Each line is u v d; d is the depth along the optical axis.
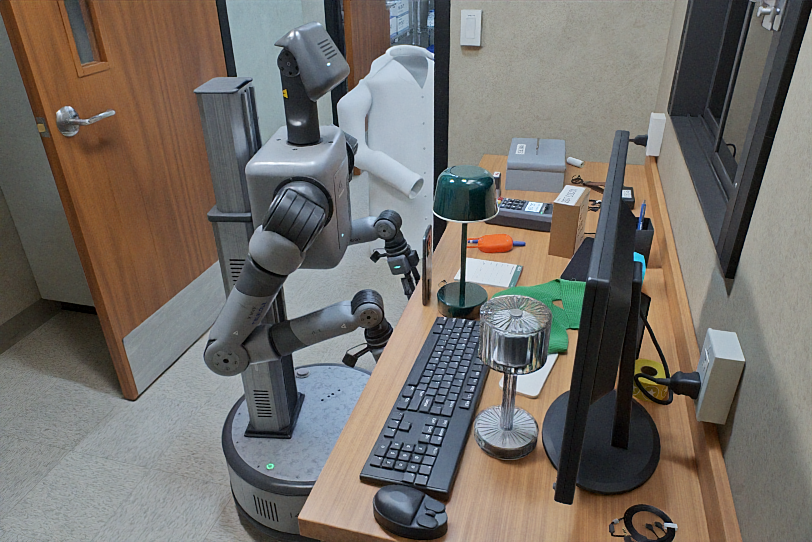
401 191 2.728
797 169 0.708
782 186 0.751
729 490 0.796
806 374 0.615
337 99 3.749
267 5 3.169
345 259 3.114
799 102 0.729
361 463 0.926
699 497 0.861
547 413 0.999
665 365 0.921
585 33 2.054
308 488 1.521
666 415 1.005
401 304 2.733
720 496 0.788
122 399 2.209
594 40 2.057
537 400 1.042
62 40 1.697
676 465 0.912
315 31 1.213
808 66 0.714
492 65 2.185
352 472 0.911
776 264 0.739
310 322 1.268
